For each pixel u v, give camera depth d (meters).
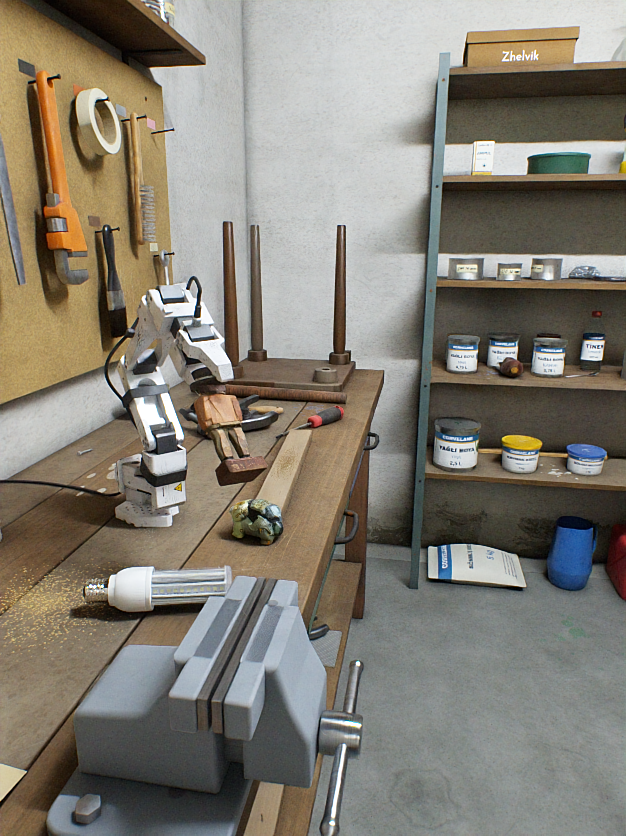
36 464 1.111
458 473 2.164
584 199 2.144
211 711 0.374
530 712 1.693
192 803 0.422
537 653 1.939
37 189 1.031
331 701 1.424
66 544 0.815
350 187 2.269
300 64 2.185
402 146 2.200
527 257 2.228
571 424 2.364
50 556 0.783
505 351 2.174
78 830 0.402
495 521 2.527
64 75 1.088
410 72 2.131
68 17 1.152
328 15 2.127
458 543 2.583
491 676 1.833
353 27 2.124
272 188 2.320
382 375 1.896
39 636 0.624
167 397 0.866
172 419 0.854
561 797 1.432
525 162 2.144
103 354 1.275
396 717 1.672
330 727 0.431
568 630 2.056
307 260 2.370
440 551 2.464
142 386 0.874
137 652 0.488
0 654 0.596
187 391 1.671
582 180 1.830
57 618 0.654
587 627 2.073
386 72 2.144
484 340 2.335
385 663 1.888
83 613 0.663
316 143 2.248
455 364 2.115
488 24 2.051
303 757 0.406
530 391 2.357
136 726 0.421
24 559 0.775
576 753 1.557
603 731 1.628
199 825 0.406
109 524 0.875
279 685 0.394
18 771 0.463
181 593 0.659
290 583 0.490
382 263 2.324
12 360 0.992
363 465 1.951
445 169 2.196
